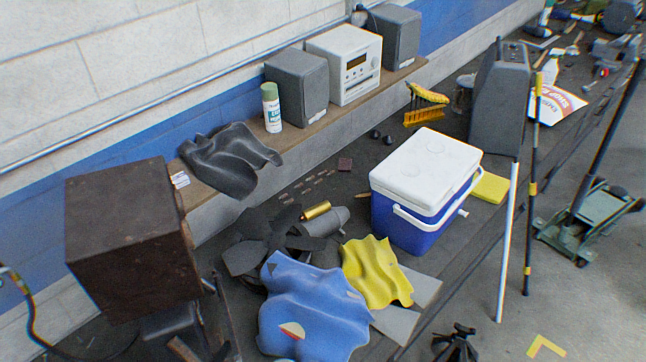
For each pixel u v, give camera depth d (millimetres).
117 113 1424
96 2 1229
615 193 3201
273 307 1513
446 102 2564
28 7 1118
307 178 2286
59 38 1202
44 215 1400
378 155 2433
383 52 2124
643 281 2748
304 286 1552
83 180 986
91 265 864
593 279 2767
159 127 1565
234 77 1712
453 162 1822
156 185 977
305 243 1759
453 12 2766
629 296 2670
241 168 1589
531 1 3665
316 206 1932
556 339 2474
